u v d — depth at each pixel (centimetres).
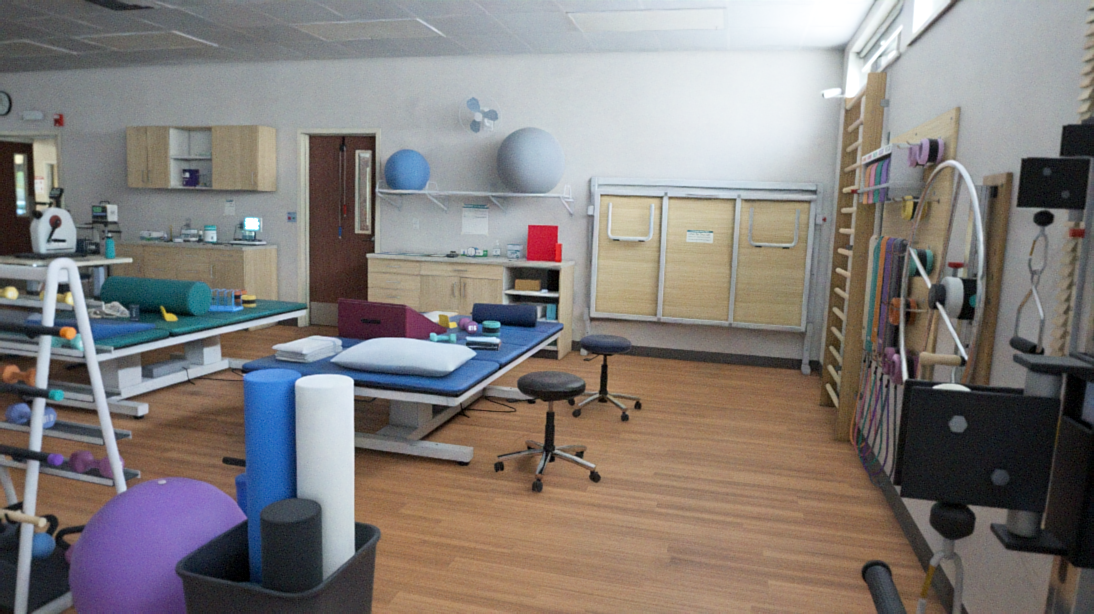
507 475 365.8
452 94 705.6
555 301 701.7
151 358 598.3
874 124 415.0
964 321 233.2
